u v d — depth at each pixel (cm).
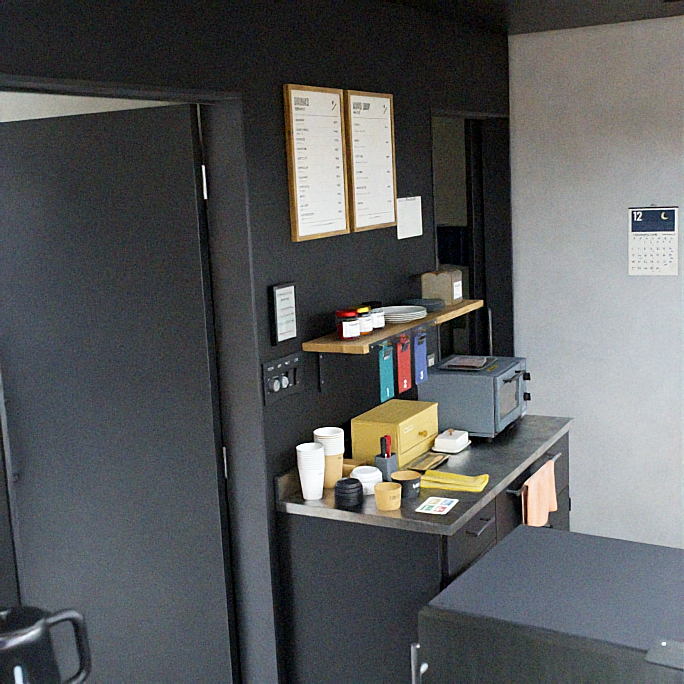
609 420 450.8
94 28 212.5
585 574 232.6
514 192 453.9
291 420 290.4
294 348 290.4
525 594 223.5
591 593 222.2
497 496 294.4
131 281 283.1
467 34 400.5
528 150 447.4
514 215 455.8
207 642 292.9
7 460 194.8
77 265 292.1
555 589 225.3
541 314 457.8
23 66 195.4
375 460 296.3
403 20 347.3
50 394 306.8
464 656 212.7
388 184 338.3
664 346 433.2
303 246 292.8
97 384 296.4
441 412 337.0
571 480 464.6
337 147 305.8
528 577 232.6
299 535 281.7
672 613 210.4
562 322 453.6
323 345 290.3
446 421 336.7
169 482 289.3
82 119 281.5
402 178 351.3
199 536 287.3
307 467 281.0
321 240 302.1
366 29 323.0
